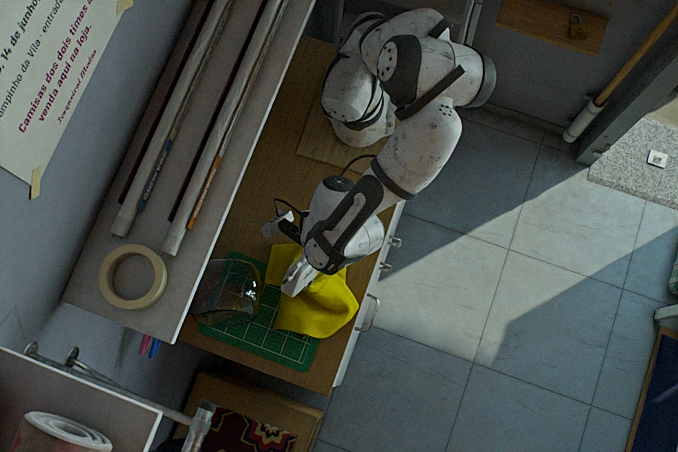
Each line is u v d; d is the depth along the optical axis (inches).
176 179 44.82
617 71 84.57
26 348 40.84
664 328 98.77
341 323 65.23
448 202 104.62
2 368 30.50
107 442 28.30
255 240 69.45
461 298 101.02
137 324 42.59
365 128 67.77
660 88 77.82
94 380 40.81
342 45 58.33
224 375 94.09
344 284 67.13
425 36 48.07
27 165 34.67
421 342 99.65
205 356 87.52
